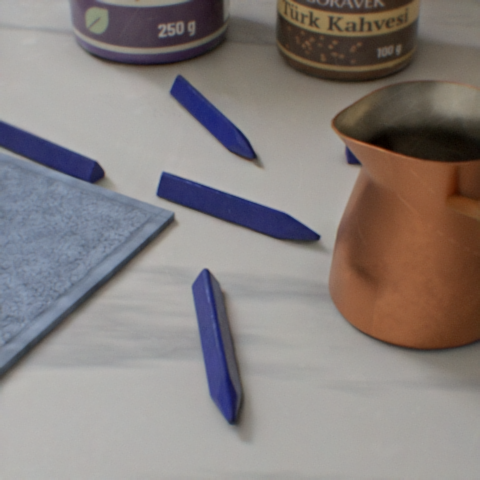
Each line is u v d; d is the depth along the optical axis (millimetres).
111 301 498
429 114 482
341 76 659
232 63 685
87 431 433
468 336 469
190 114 633
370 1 631
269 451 425
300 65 667
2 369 458
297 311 492
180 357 468
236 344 474
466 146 483
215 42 693
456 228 444
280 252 527
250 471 416
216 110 613
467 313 462
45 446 427
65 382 455
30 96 651
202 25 676
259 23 731
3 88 659
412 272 452
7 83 664
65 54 694
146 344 474
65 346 473
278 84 663
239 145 592
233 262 521
